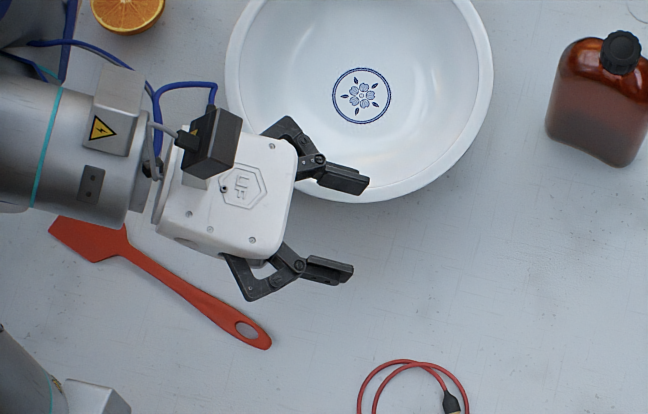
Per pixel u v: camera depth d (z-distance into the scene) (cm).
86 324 128.0
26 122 105.7
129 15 131.7
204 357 127.3
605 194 130.9
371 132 130.1
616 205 130.7
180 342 127.6
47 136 106.1
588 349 127.5
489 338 127.7
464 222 130.3
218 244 111.0
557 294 128.7
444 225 130.2
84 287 128.8
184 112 132.8
